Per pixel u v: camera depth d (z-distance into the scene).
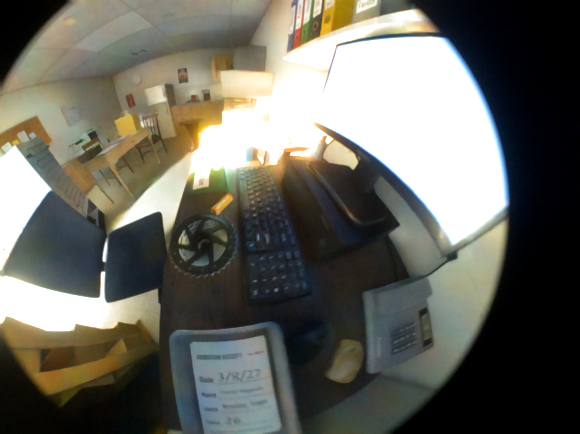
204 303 0.189
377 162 0.154
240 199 0.343
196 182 0.380
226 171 0.432
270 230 0.271
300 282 0.194
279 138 0.739
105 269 0.408
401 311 0.092
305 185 0.280
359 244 0.192
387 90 0.082
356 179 0.246
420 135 0.060
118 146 0.933
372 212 0.196
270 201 0.327
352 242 0.170
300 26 0.166
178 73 2.008
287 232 0.265
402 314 0.087
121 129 1.150
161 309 0.171
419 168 0.075
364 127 0.162
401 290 0.103
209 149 0.596
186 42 1.185
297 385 0.082
